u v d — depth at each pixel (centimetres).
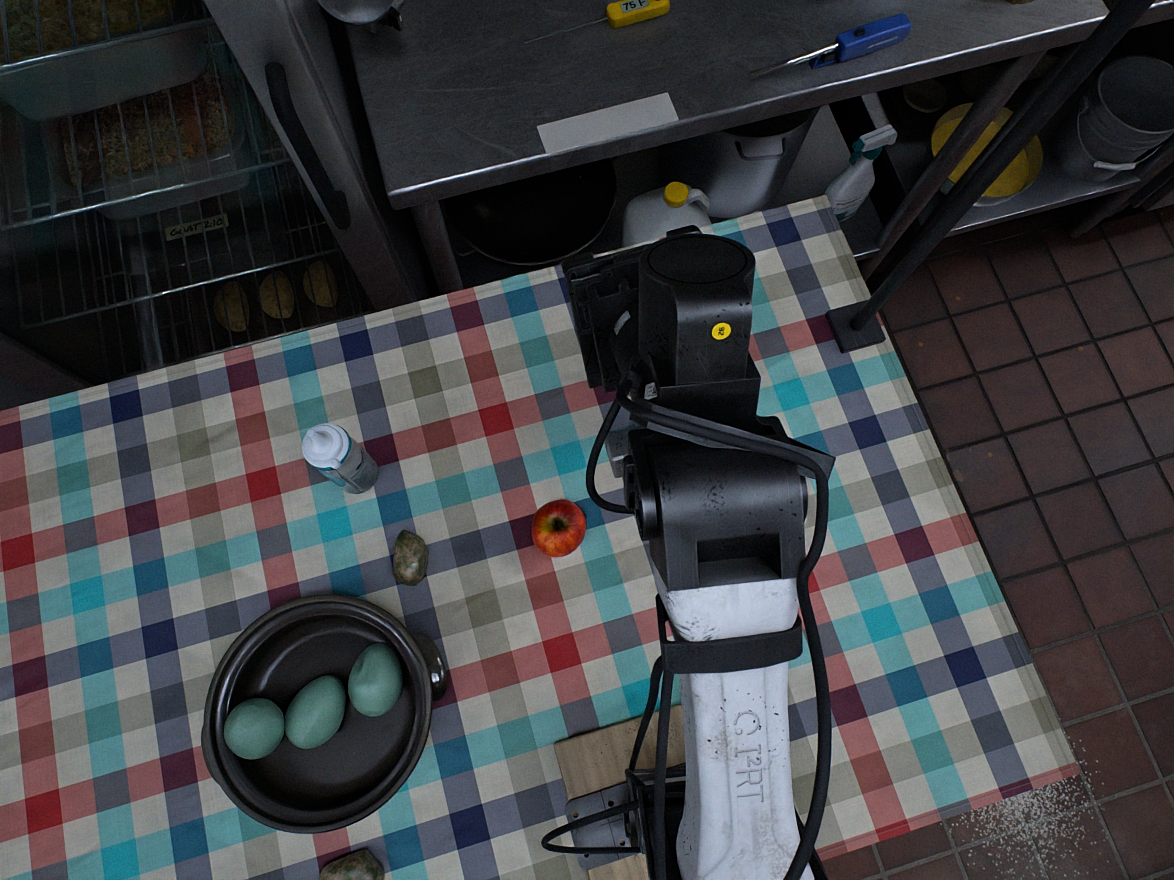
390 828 83.9
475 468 94.9
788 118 141.6
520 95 99.9
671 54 101.9
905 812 84.6
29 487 93.9
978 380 185.8
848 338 98.7
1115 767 162.1
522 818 84.2
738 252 37.6
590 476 45.2
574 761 84.2
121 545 92.1
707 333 35.2
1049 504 177.4
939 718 87.3
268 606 90.2
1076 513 176.9
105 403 96.9
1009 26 103.5
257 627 82.7
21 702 87.2
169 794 84.6
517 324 100.3
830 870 156.4
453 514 93.4
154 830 83.6
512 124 98.7
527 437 96.1
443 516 93.3
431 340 99.6
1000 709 87.6
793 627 36.3
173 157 104.0
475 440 95.9
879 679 88.4
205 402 97.1
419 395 97.5
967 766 86.0
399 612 90.1
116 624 89.6
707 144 146.9
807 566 35.1
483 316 100.5
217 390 97.5
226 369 98.3
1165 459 180.6
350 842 83.4
